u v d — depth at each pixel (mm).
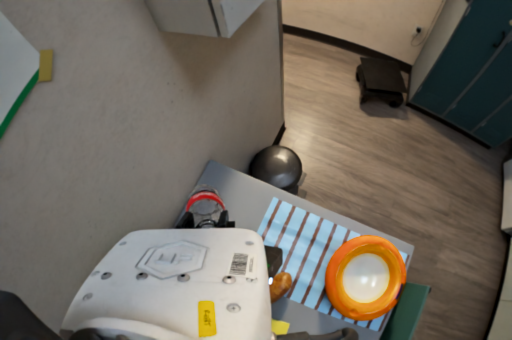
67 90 232
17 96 166
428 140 1442
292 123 1592
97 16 219
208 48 484
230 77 637
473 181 1287
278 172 1062
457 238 1174
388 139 1478
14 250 205
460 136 1423
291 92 1691
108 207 389
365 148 1472
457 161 1358
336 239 601
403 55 1554
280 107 1275
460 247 1149
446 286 1079
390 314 558
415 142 1448
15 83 157
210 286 90
